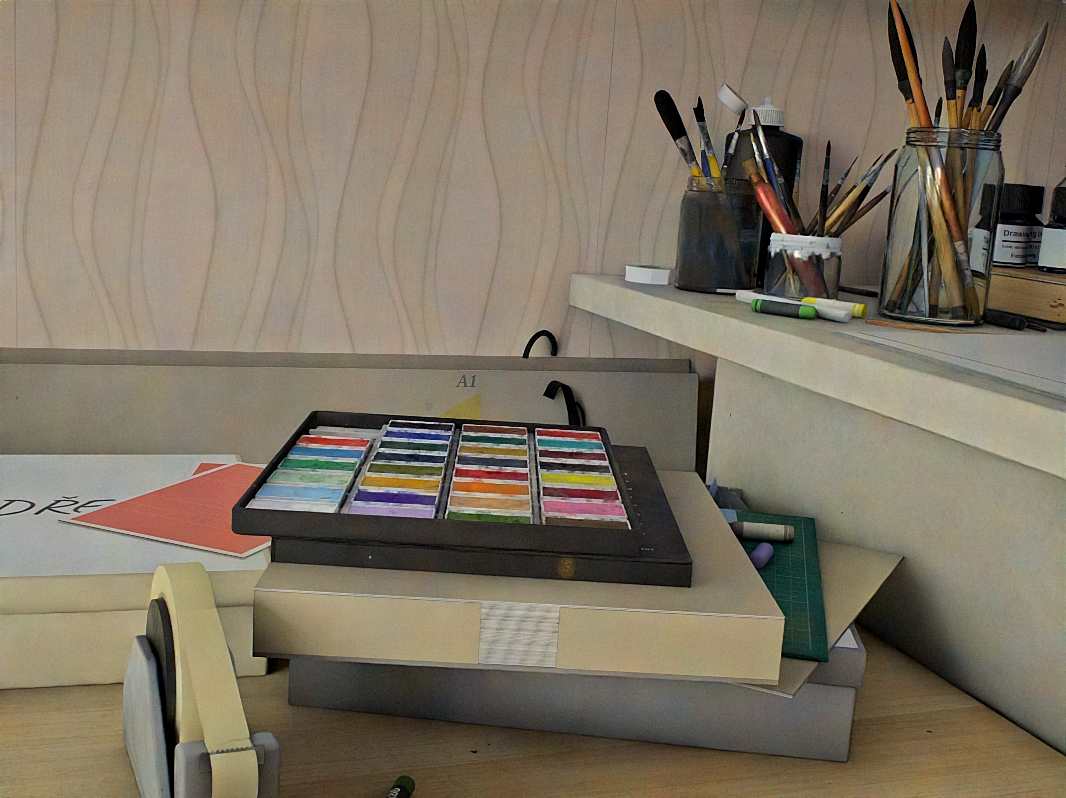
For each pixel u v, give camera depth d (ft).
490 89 4.125
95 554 2.596
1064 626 2.561
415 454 2.725
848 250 4.679
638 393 4.394
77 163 3.762
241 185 3.928
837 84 4.532
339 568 2.201
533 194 4.242
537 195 4.247
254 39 3.857
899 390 2.523
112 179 3.802
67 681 2.496
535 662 2.107
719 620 2.097
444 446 2.816
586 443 2.947
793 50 4.450
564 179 4.267
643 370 4.484
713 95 4.384
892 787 2.317
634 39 4.252
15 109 3.680
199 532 2.775
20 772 2.151
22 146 3.705
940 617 2.936
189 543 2.693
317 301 4.075
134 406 3.842
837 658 2.356
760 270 4.160
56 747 2.248
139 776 2.076
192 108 3.837
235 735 1.774
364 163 4.038
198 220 3.906
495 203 4.205
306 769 2.231
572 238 4.317
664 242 4.431
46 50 3.676
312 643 2.093
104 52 3.727
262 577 2.129
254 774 1.729
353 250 4.081
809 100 4.508
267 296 4.020
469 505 2.353
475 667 2.105
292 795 2.137
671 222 4.425
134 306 3.894
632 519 2.278
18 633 2.450
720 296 3.769
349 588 2.102
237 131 3.893
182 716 1.930
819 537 3.426
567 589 2.167
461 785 2.212
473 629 2.093
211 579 2.532
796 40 4.447
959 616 2.871
